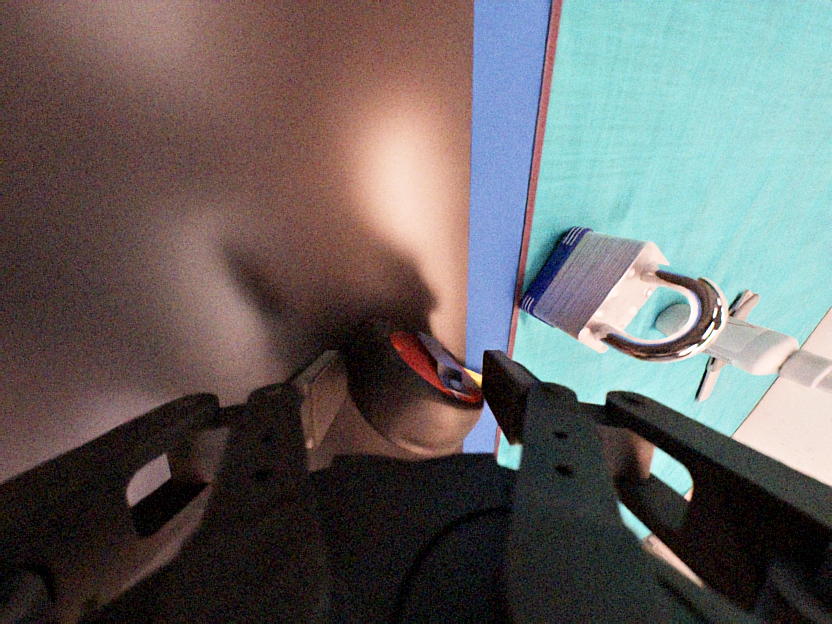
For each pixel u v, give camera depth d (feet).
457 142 0.347
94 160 0.242
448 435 0.303
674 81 0.416
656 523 0.182
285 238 0.326
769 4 0.415
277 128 0.279
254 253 0.322
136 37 0.220
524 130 0.371
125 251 0.278
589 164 0.428
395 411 0.290
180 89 0.242
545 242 0.467
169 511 0.186
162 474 0.407
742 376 1.242
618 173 0.457
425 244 0.394
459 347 0.511
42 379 0.300
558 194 0.432
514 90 0.343
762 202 0.656
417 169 0.345
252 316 0.353
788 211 0.722
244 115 0.265
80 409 0.328
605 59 0.363
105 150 0.242
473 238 0.417
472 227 0.408
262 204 0.303
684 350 0.316
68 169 0.239
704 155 0.511
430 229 0.387
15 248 0.248
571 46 0.340
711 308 0.306
